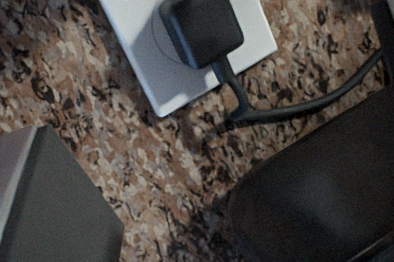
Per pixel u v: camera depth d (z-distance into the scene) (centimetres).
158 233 45.4
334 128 42.8
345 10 46.1
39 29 39.3
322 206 36.6
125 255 45.0
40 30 39.3
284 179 40.2
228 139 45.5
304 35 45.5
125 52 40.9
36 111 40.4
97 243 9.0
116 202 43.7
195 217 46.1
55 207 8.3
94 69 41.0
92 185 9.4
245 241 41.0
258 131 46.1
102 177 43.0
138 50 40.7
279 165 41.7
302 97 46.7
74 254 8.4
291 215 37.4
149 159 43.8
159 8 39.8
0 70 39.1
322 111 47.5
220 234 47.2
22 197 7.8
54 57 40.0
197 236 46.5
